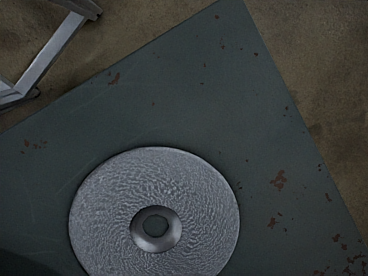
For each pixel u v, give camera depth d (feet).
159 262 0.645
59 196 0.613
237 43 0.570
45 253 0.639
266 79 0.589
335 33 3.381
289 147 0.623
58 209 0.619
